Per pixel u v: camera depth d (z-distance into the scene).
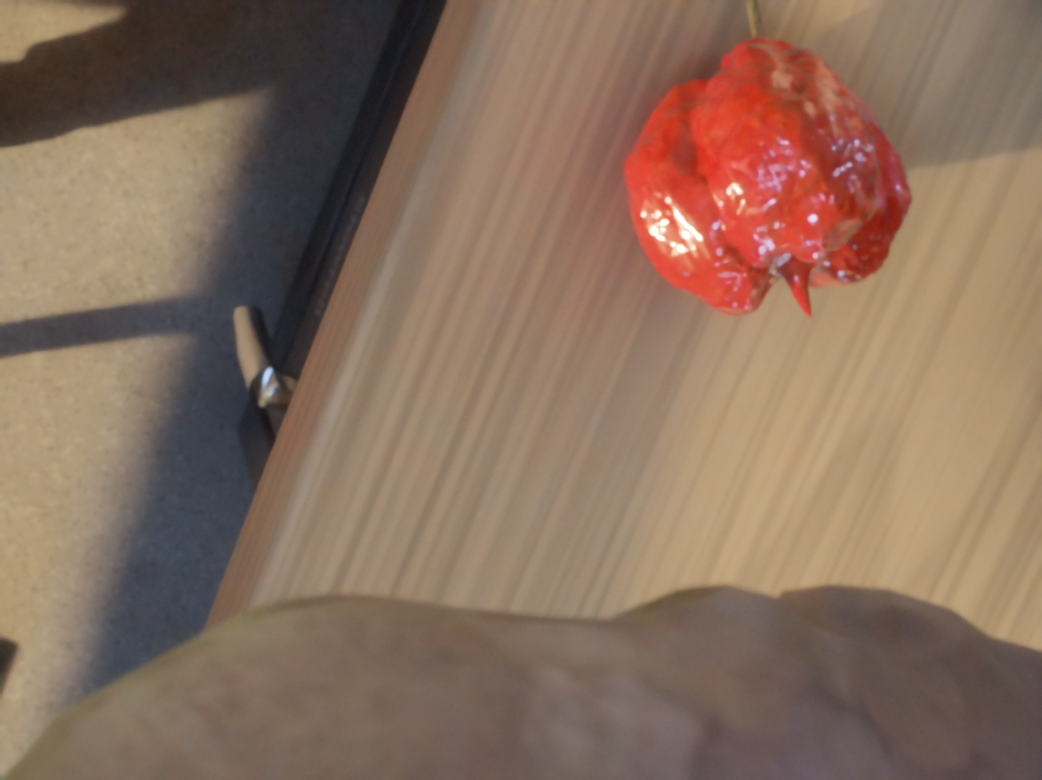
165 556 1.167
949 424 0.400
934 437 0.400
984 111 0.380
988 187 0.385
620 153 0.367
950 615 0.059
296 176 1.114
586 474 0.385
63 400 1.124
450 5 0.373
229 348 1.136
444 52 0.367
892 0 0.369
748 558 0.399
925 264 0.387
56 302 1.105
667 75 0.364
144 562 1.165
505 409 0.377
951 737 0.052
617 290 0.375
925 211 0.384
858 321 0.388
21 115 1.069
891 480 0.401
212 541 1.170
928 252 0.387
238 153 1.102
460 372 0.373
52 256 1.097
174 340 1.127
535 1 0.354
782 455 0.393
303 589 0.380
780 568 0.401
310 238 1.122
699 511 0.393
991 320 0.394
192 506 1.161
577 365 0.378
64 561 1.154
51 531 1.146
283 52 1.090
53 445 1.131
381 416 0.372
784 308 0.383
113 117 1.080
